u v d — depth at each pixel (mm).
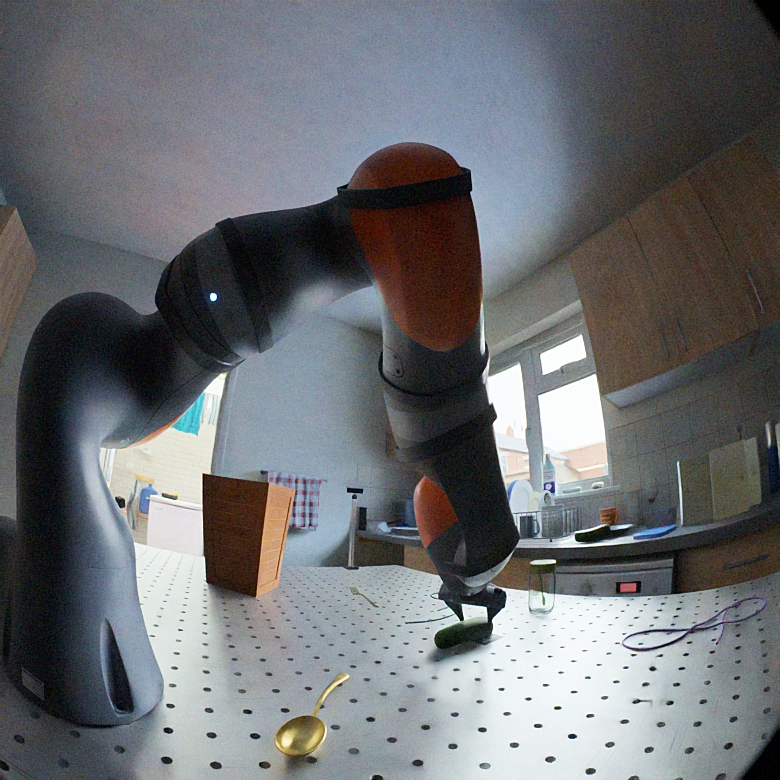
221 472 1871
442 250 241
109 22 489
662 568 560
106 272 1707
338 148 1310
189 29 688
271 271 268
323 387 2451
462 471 341
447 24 753
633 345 1025
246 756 174
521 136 1136
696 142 734
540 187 1363
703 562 458
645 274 987
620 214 1354
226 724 217
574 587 792
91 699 126
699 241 731
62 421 202
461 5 672
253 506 815
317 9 721
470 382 316
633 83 692
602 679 260
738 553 355
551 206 1454
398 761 196
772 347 523
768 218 378
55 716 81
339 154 1340
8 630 105
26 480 171
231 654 393
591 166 1160
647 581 578
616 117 877
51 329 204
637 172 1077
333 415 2433
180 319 262
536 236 1673
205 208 1598
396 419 362
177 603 541
